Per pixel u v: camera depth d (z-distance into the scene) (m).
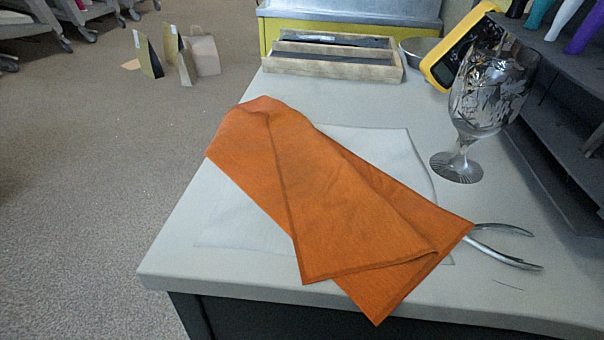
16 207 1.459
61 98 2.227
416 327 0.312
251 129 0.445
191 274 0.272
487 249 0.298
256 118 0.465
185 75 2.441
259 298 0.281
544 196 0.370
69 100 2.213
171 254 0.286
